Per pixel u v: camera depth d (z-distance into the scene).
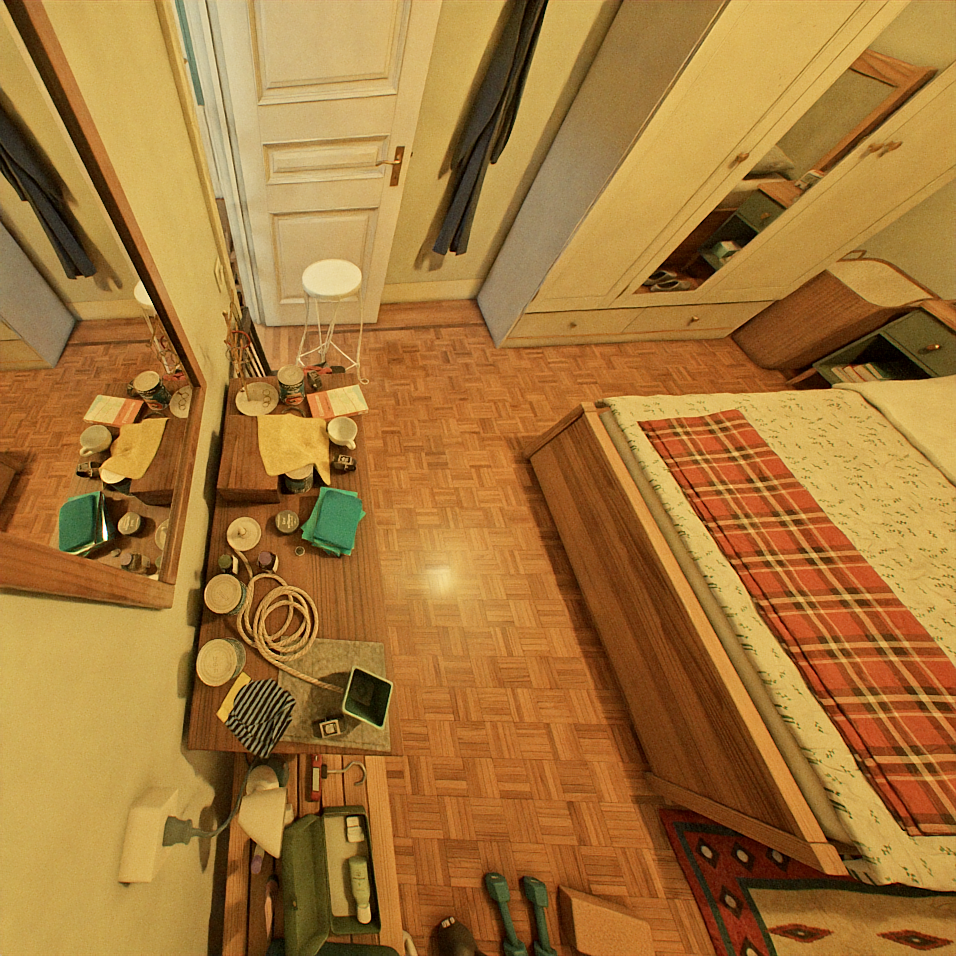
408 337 2.490
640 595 1.289
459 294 2.612
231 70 1.434
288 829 0.875
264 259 2.165
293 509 0.988
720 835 1.194
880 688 0.935
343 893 0.893
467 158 1.802
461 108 1.693
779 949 1.072
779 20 1.085
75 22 0.467
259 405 1.175
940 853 0.798
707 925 1.102
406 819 1.276
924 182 1.471
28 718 0.359
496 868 1.201
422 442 2.055
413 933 1.143
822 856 0.844
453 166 1.825
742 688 1.015
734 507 1.195
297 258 2.153
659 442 1.346
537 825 1.244
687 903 1.133
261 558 0.832
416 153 1.854
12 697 0.341
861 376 1.815
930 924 1.075
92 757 0.460
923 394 1.349
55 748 0.395
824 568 1.078
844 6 1.059
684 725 1.148
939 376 1.561
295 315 2.543
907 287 1.777
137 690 0.582
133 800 0.560
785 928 1.091
